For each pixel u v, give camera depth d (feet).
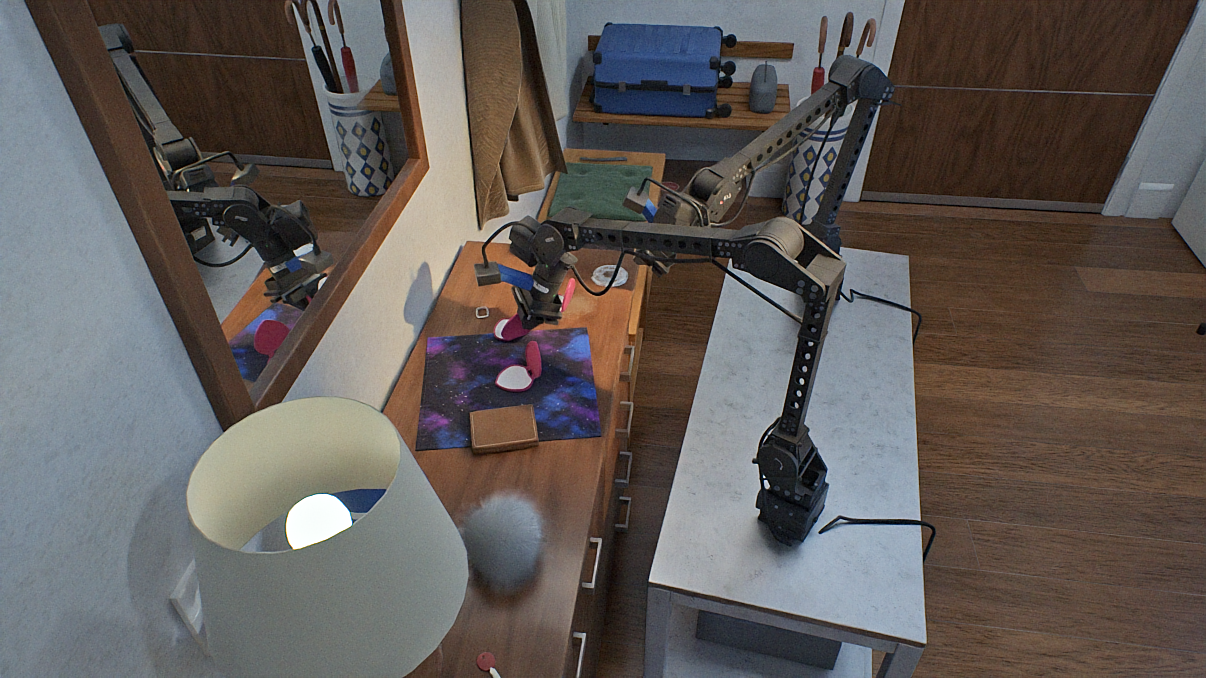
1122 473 7.769
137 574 2.747
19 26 2.120
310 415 2.747
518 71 5.768
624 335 5.189
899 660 4.364
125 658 2.725
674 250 4.173
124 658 2.720
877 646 4.347
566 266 4.758
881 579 4.504
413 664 2.597
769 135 5.209
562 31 7.624
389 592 2.442
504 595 3.740
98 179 2.426
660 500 7.556
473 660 3.499
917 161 11.227
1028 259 10.537
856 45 10.343
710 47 9.699
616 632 6.532
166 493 2.861
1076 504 7.489
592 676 5.601
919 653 4.279
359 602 2.379
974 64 10.303
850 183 11.525
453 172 5.788
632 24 10.341
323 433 2.842
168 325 2.796
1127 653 6.377
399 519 2.422
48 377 2.300
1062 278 10.207
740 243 3.849
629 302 5.451
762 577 4.519
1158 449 8.000
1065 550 7.106
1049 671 6.265
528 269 5.760
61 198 2.295
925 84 10.542
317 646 2.389
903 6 10.014
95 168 2.411
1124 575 6.912
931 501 7.524
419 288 5.273
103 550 2.576
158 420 2.785
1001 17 9.912
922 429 8.228
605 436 4.506
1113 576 6.905
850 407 5.543
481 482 4.258
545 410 4.657
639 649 6.419
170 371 2.826
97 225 2.436
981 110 10.663
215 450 2.550
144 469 2.735
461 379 4.866
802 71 10.643
